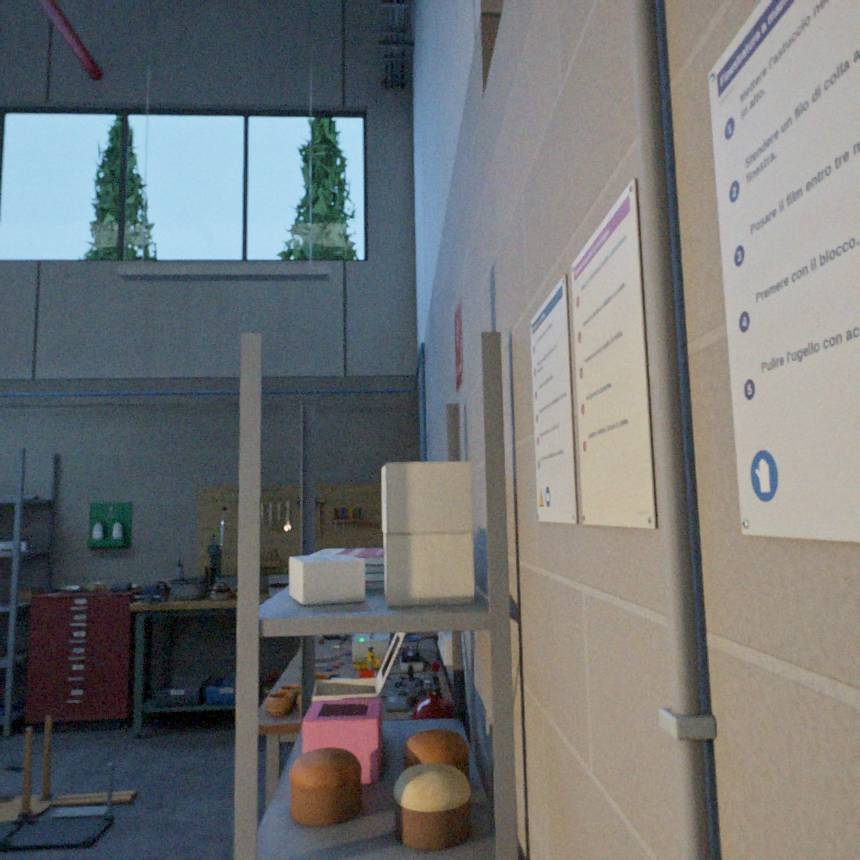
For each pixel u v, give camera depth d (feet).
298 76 19.653
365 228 19.473
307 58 19.735
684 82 1.615
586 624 2.508
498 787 3.666
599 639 2.350
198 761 13.798
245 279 13.737
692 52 1.570
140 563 17.796
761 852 1.319
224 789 12.362
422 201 14.678
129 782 12.779
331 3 19.982
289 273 13.527
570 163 2.642
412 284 19.097
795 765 1.202
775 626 1.260
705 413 1.530
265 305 18.797
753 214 1.293
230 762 13.705
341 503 18.206
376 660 9.333
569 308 2.686
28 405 18.124
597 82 2.287
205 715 16.963
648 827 1.914
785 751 1.233
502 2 5.158
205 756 14.076
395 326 18.926
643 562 1.924
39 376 18.231
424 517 4.156
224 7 19.784
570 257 2.660
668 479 1.586
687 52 1.597
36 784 12.775
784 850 1.240
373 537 18.144
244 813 3.581
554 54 2.871
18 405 18.110
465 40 6.149
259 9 19.836
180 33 19.614
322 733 4.821
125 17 19.581
